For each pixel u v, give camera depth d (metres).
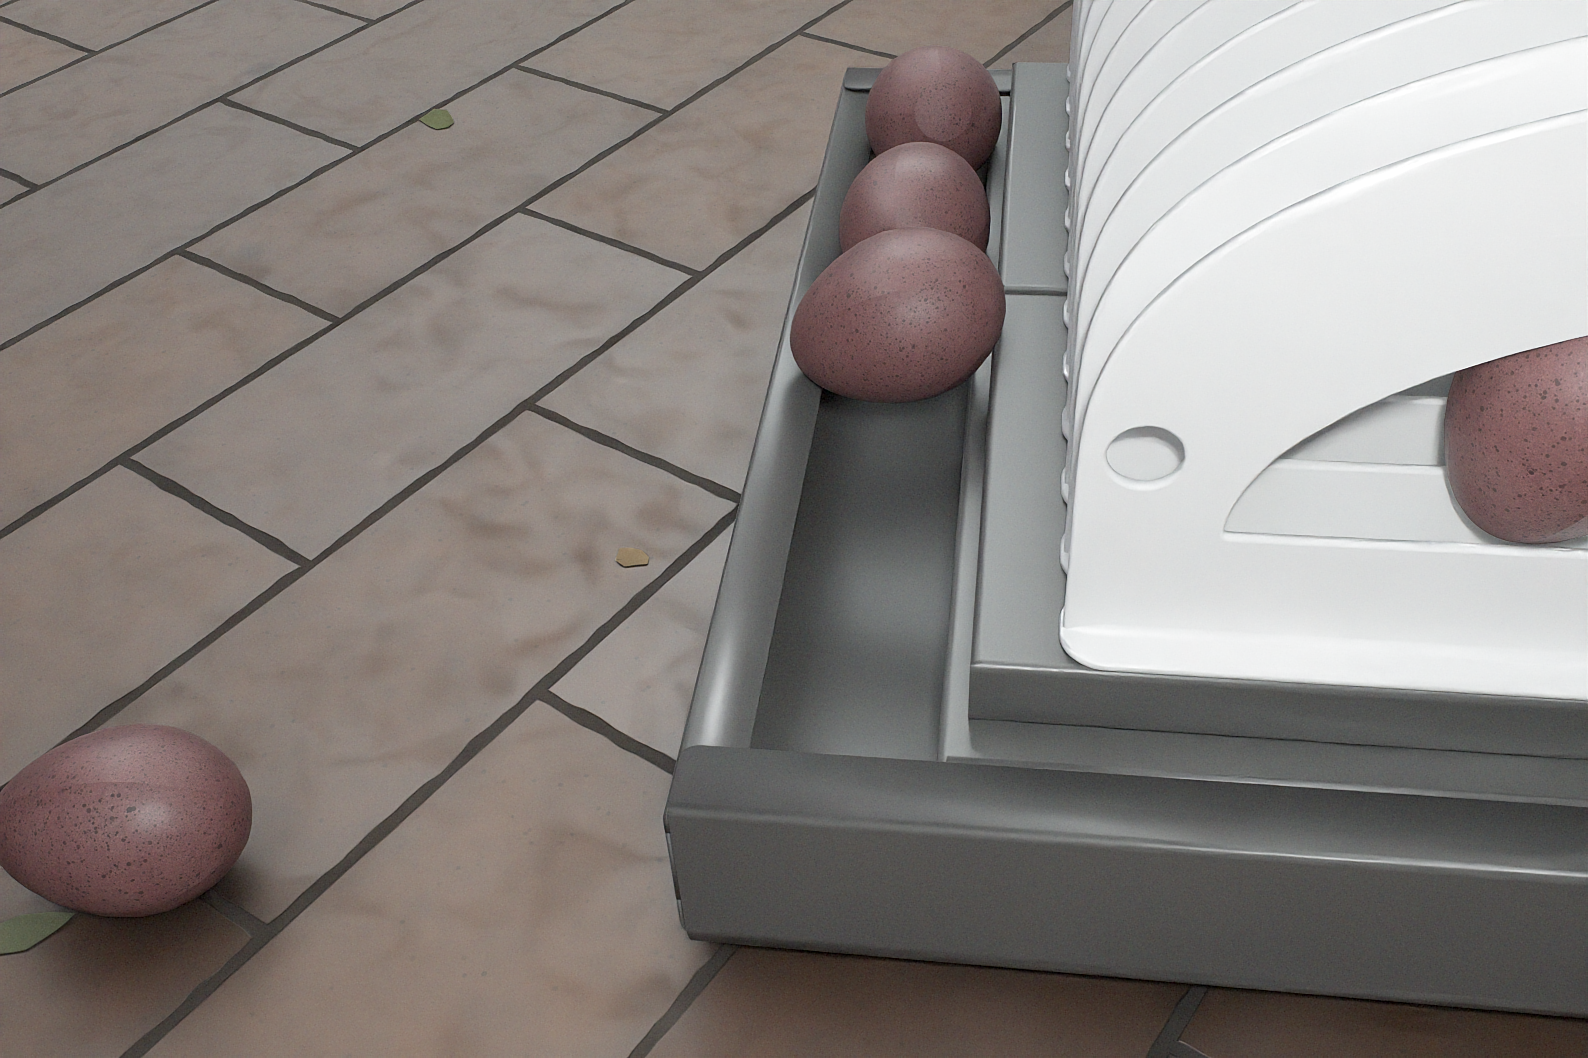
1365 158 0.363
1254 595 0.415
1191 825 0.411
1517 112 0.351
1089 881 0.419
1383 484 0.424
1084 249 0.459
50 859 0.468
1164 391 0.376
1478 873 0.397
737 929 0.456
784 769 0.432
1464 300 0.349
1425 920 0.411
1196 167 0.404
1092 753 0.433
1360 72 0.382
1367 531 0.435
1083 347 0.444
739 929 0.456
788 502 0.519
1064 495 0.474
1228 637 0.425
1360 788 0.420
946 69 0.657
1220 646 0.424
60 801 0.468
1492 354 0.357
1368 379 0.366
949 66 0.658
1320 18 0.405
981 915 0.436
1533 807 0.410
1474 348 0.357
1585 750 0.418
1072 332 0.479
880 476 0.638
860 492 0.631
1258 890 0.412
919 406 0.672
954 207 0.596
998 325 0.532
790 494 0.522
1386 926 0.415
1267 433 0.380
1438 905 0.407
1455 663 0.415
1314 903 0.413
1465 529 0.430
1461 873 0.398
